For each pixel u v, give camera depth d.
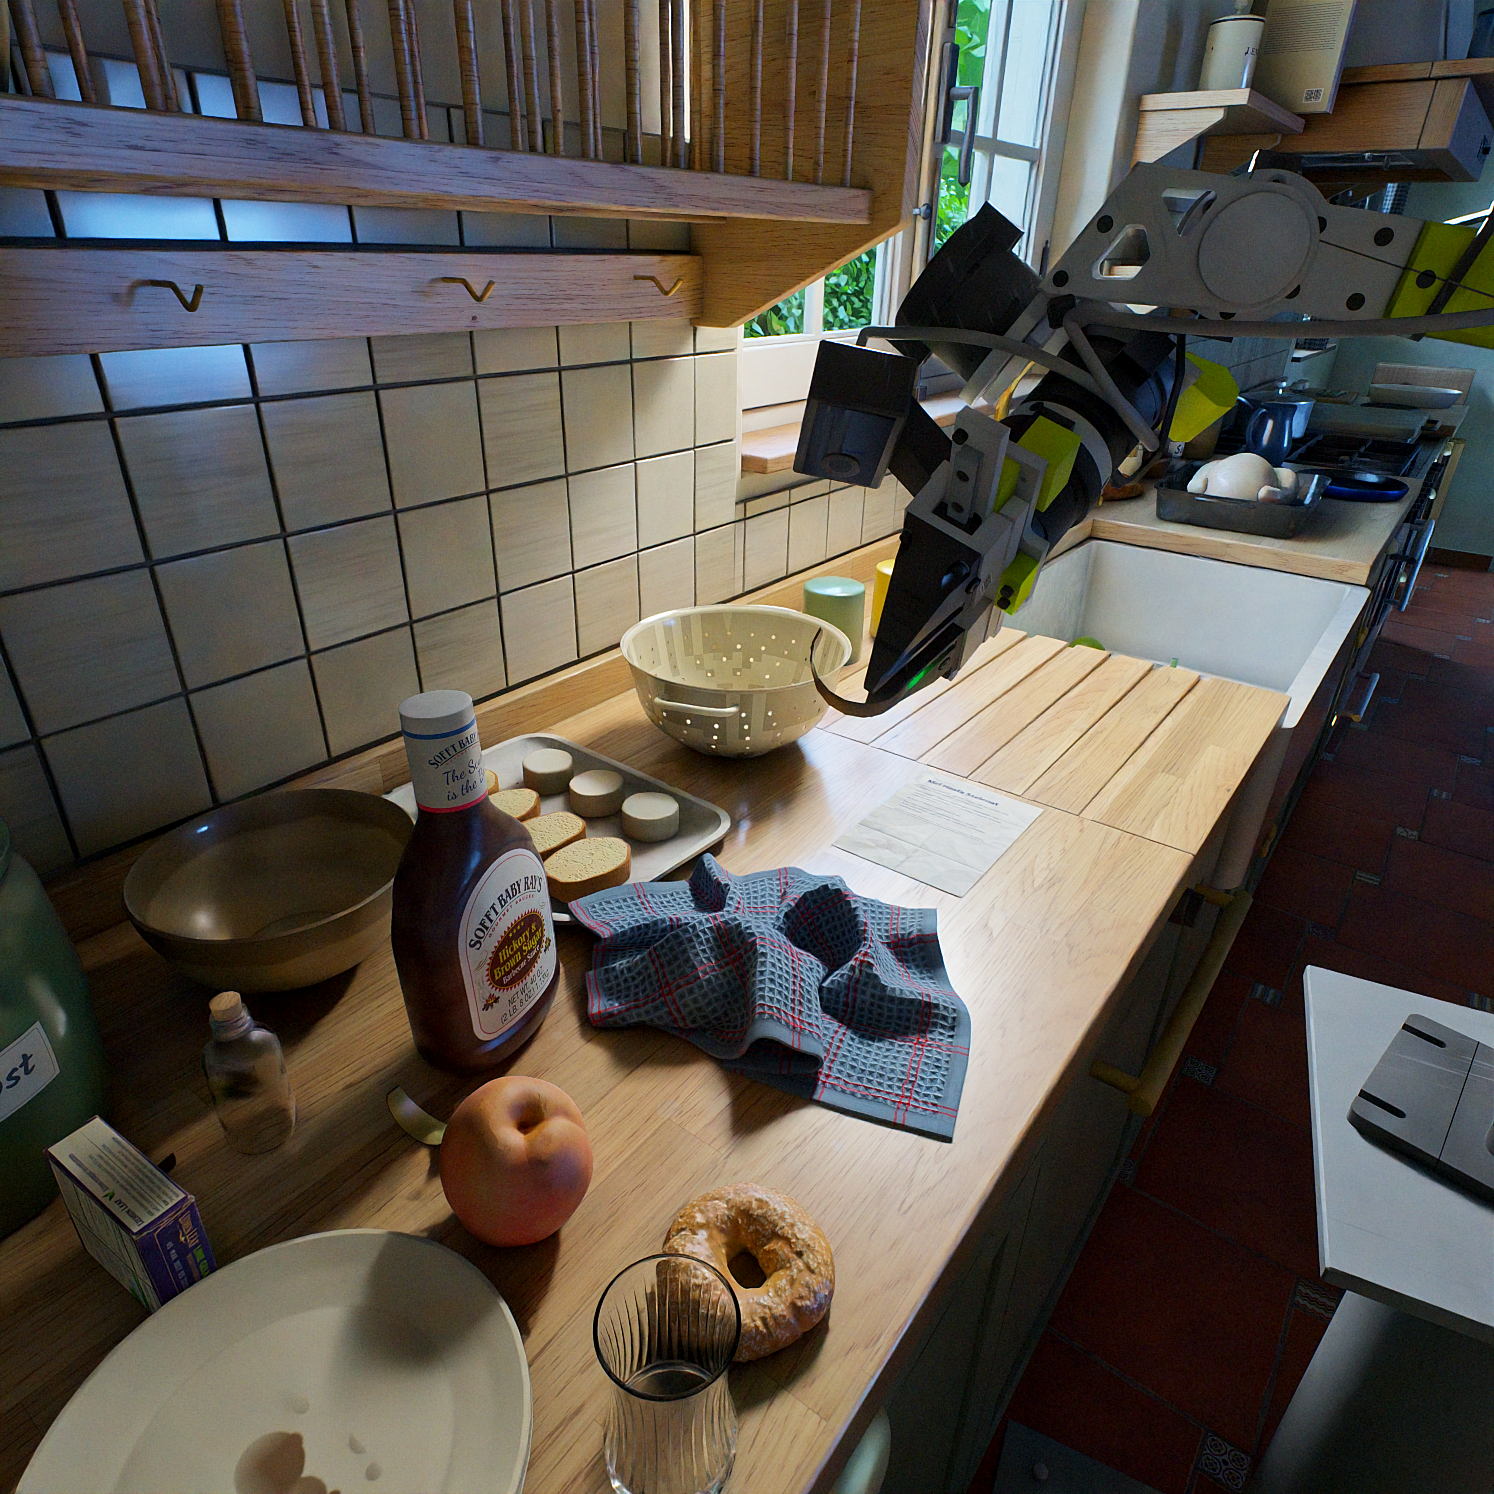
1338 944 2.183
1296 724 1.190
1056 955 0.722
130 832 0.739
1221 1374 1.335
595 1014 0.642
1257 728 1.079
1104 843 0.861
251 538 0.748
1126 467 2.199
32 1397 0.434
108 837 0.727
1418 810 2.722
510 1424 0.405
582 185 0.625
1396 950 2.166
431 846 0.550
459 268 0.797
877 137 0.867
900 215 0.880
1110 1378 1.327
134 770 0.728
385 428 0.810
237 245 0.683
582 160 0.619
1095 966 0.712
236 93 0.611
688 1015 0.630
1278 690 1.825
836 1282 0.490
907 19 0.817
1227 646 1.854
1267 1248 1.507
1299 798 2.769
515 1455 0.393
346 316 0.733
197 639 0.736
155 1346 0.433
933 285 0.450
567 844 0.807
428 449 0.848
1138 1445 1.253
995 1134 0.574
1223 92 1.800
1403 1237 0.517
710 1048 0.626
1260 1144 1.683
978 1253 0.709
